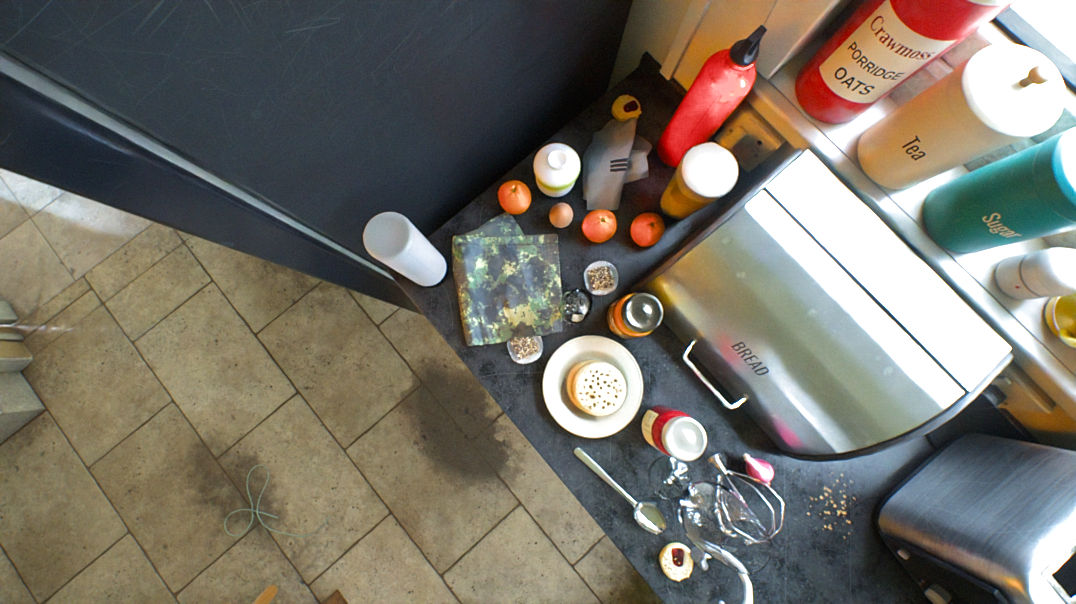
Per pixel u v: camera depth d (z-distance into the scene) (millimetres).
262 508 1477
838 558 614
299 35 311
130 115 275
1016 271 494
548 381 634
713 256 528
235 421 1521
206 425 1519
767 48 532
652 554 614
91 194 298
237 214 409
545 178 621
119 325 1573
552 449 636
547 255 676
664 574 610
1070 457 501
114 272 1602
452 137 568
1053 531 450
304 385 1541
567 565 1452
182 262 1608
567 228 688
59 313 1579
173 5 245
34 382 1540
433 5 374
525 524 1471
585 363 632
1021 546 455
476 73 494
